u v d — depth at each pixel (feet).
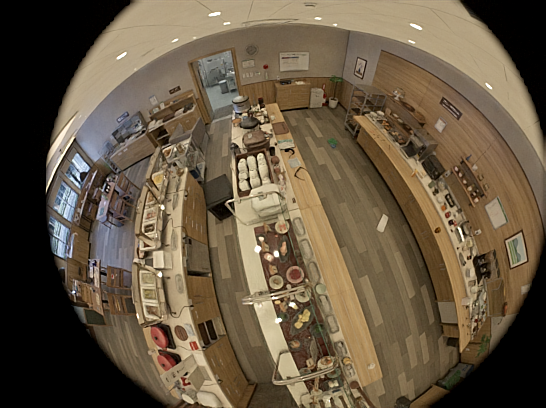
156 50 2.656
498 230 2.452
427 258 5.983
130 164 9.691
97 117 4.218
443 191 5.736
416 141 6.116
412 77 5.594
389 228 7.628
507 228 1.889
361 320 3.443
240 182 5.158
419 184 6.098
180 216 4.827
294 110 13.581
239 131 7.670
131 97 6.012
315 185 9.037
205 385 1.370
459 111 3.751
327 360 2.411
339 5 1.619
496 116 1.771
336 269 4.426
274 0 1.480
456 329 2.516
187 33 2.613
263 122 7.938
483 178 3.372
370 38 6.589
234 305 5.459
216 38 6.262
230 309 5.323
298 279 3.847
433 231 4.799
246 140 6.052
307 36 8.122
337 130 12.006
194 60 7.001
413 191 5.866
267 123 8.028
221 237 7.223
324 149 10.677
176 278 3.570
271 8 2.199
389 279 6.125
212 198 6.551
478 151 3.390
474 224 4.062
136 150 9.089
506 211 2.036
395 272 6.290
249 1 1.326
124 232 6.440
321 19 4.308
